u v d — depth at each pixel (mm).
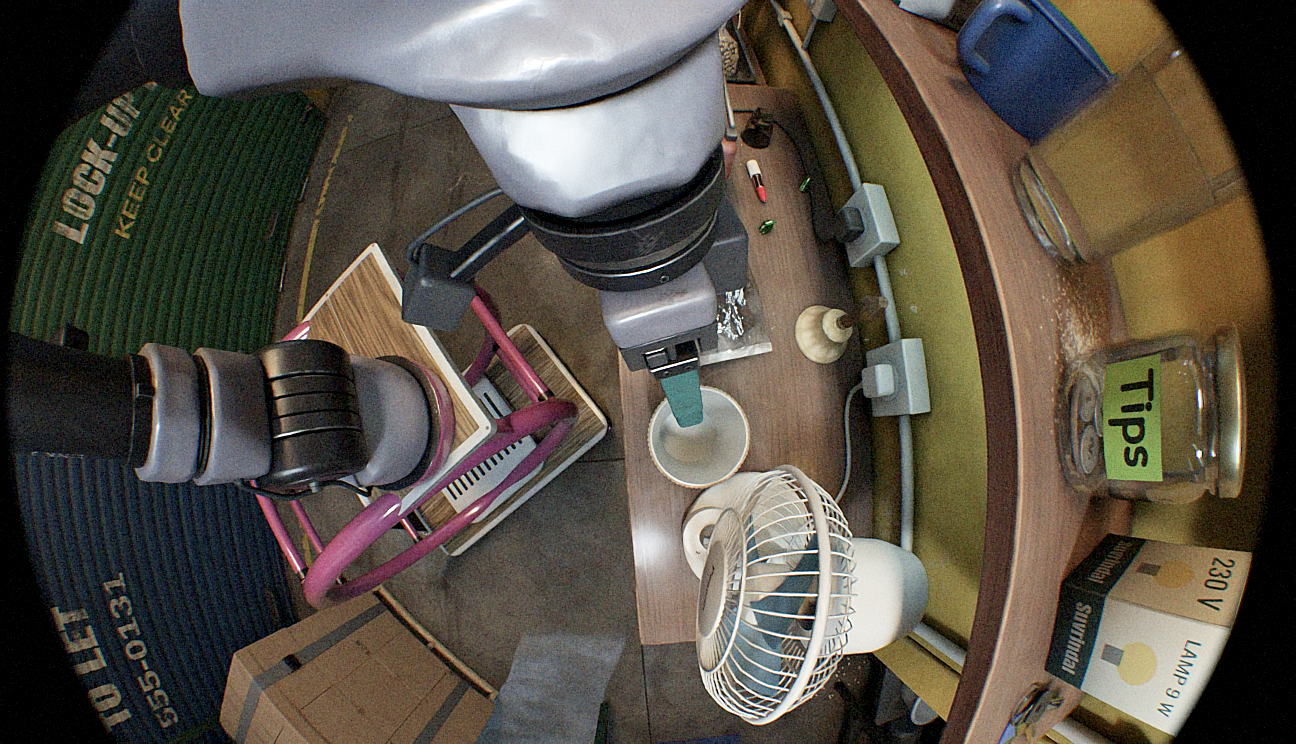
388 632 1173
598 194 93
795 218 528
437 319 134
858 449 491
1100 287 115
